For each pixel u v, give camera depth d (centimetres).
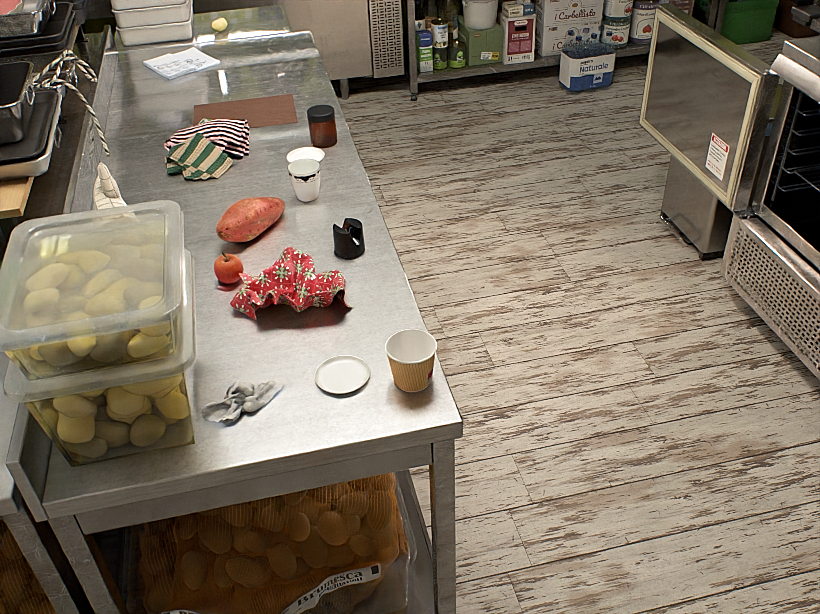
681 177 315.8
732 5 471.7
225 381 144.2
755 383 258.3
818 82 226.2
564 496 225.8
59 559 146.3
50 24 250.2
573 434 244.1
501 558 210.8
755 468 230.9
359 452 132.9
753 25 483.7
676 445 239.0
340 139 219.3
